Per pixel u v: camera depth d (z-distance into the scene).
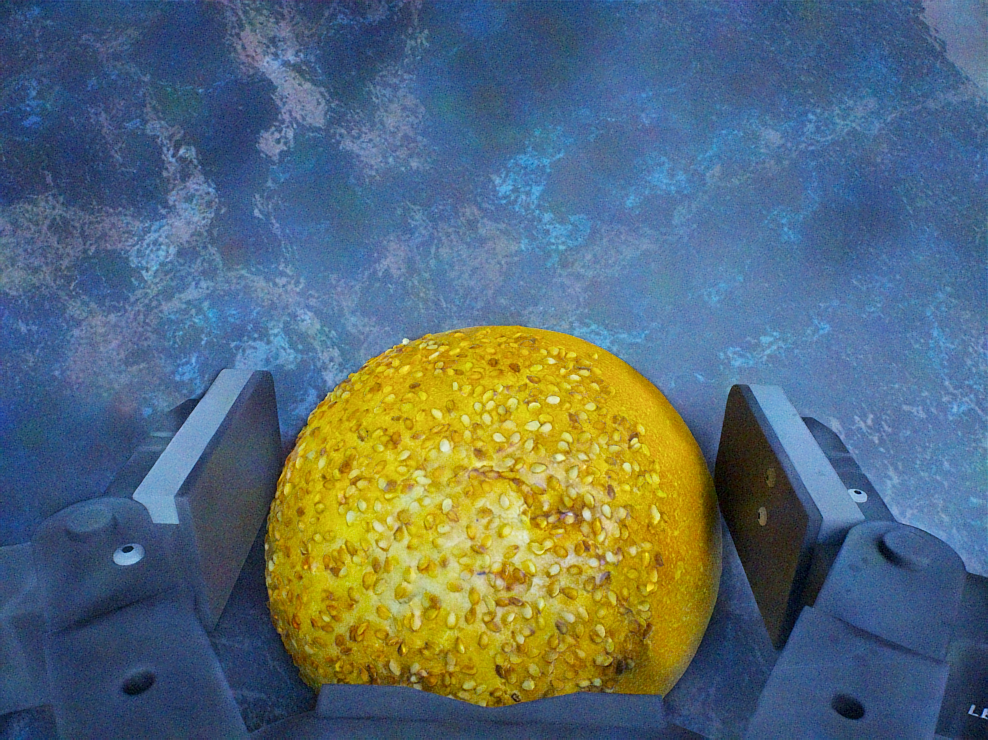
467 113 0.171
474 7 0.178
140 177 0.170
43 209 0.169
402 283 0.161
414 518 0.112
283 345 0.159
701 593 0.122
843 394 0.151
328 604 0.114
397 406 0.121
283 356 0.158
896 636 0.076
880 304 0.155
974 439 0.148
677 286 0.158
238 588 0.147
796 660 0.067
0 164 0.173
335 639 0.114
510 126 0.170
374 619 0.111
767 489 0.109
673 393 0.153
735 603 0.142
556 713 0.070
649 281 0.159
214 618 0.106
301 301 0.161
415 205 0.166
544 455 0.115
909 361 0.152
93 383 0.159
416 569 0.111
